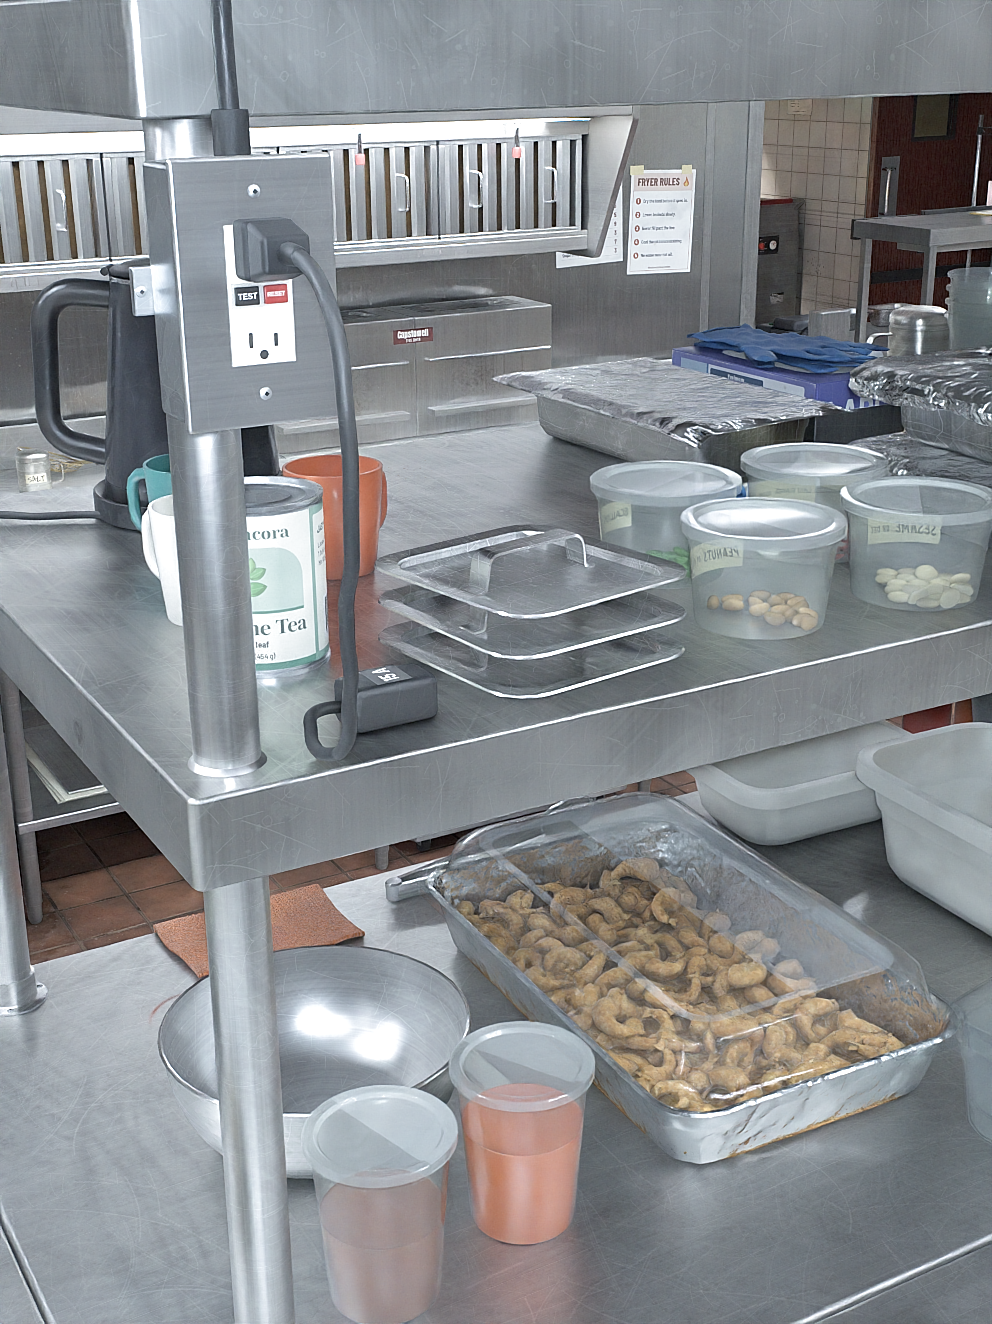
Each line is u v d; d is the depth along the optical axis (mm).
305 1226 1406
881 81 1038
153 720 1064
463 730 1043
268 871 986
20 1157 1499
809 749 2216
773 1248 1375
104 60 845
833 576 1337
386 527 1488
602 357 4781
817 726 1173
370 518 1333
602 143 4087
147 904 3856
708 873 1892
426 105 895
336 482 1305
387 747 1019
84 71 875
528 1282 1340
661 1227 1400
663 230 4755
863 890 1950
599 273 4695
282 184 818
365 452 1765
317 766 993
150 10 812
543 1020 1647
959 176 9054
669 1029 1618
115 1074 1617
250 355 834
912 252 9048
